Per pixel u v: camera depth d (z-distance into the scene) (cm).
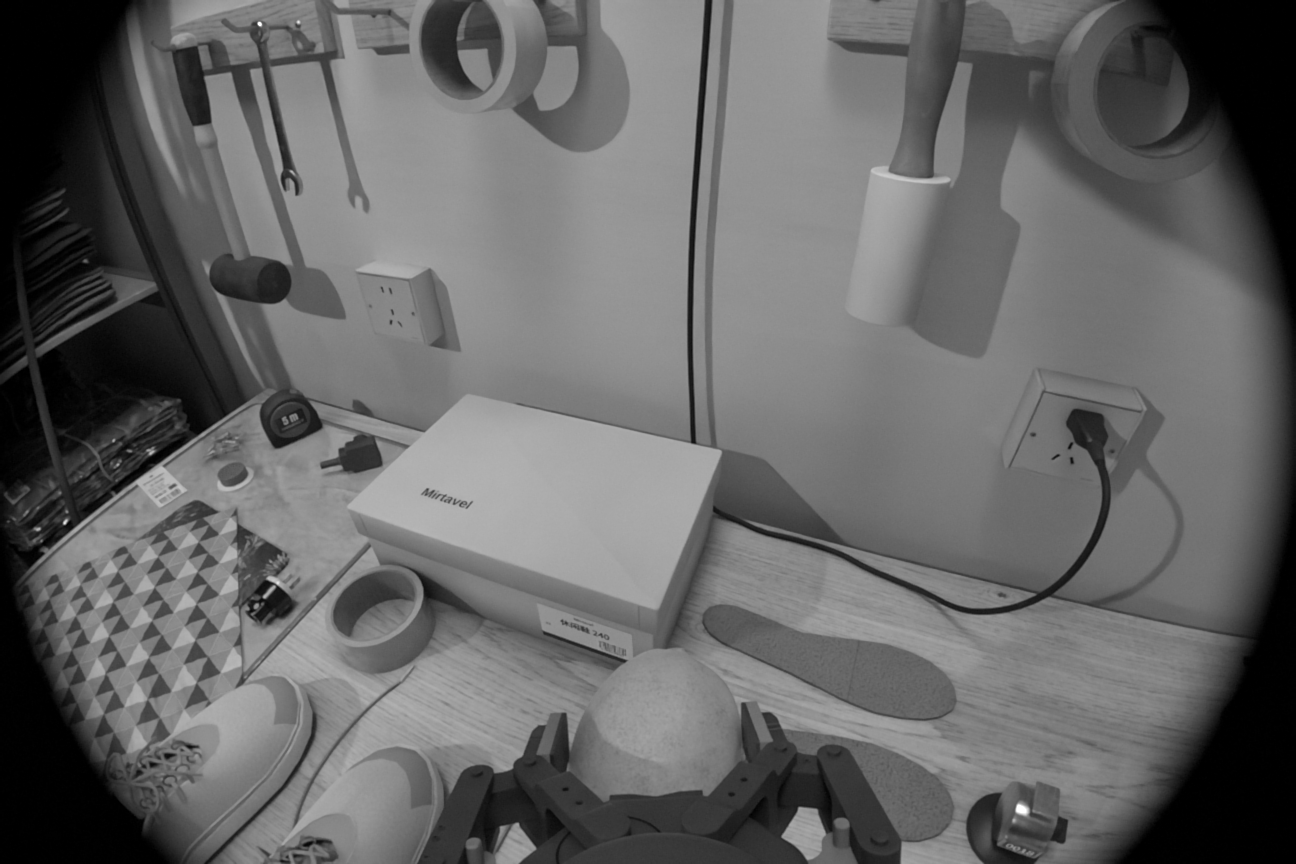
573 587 44.8
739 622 53.6
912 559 61.6
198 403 107.6
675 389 60.7
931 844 37.6
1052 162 36.9
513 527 49.3
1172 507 46.6
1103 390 42.3
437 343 70.6
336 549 61.5
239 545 61.1
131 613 52.8
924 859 36.8
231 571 58.0
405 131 55.1
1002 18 32.1
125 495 68.0
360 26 48.3
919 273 37.6
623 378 62.6
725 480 65.4
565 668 50.4
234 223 63.4
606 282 56.4
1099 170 35.8
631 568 45.6
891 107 39.1
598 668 50.4
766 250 48.6
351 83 54.1
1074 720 44.2
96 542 61.1
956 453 52.5
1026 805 34.3
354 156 59.1
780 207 46.2
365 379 80.5
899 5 33.9
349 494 68.6
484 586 50.9
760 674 49.6
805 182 44.4
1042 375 44.1
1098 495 49.0
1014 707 45.7
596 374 63.7
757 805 17.7
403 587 55.0
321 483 70.2
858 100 39.6
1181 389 41.1
